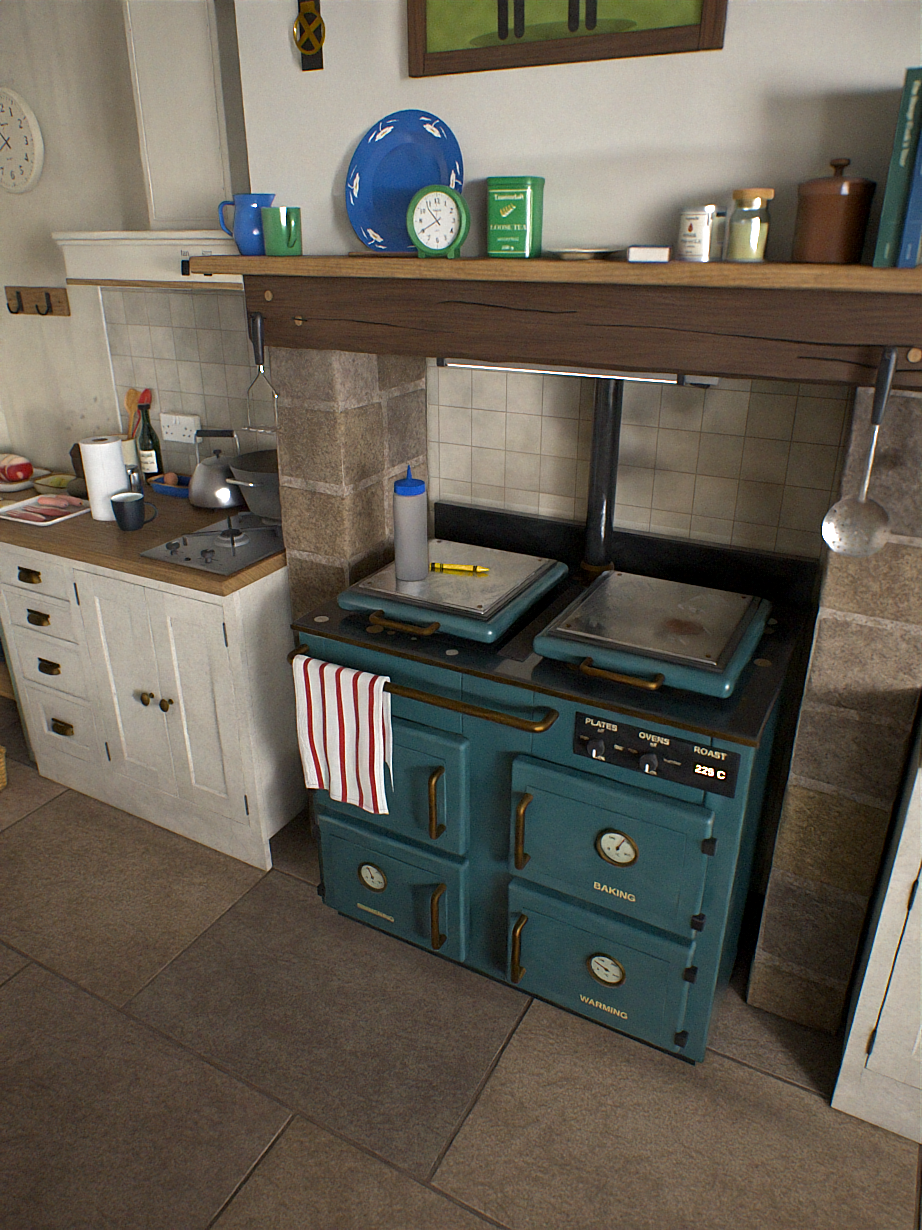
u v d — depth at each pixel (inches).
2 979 82.57
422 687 71.25
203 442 108.73
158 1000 80.36
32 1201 63.46
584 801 65.07
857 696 64.27
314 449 81.04
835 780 67.59
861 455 58.31
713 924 65.50
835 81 51.50
